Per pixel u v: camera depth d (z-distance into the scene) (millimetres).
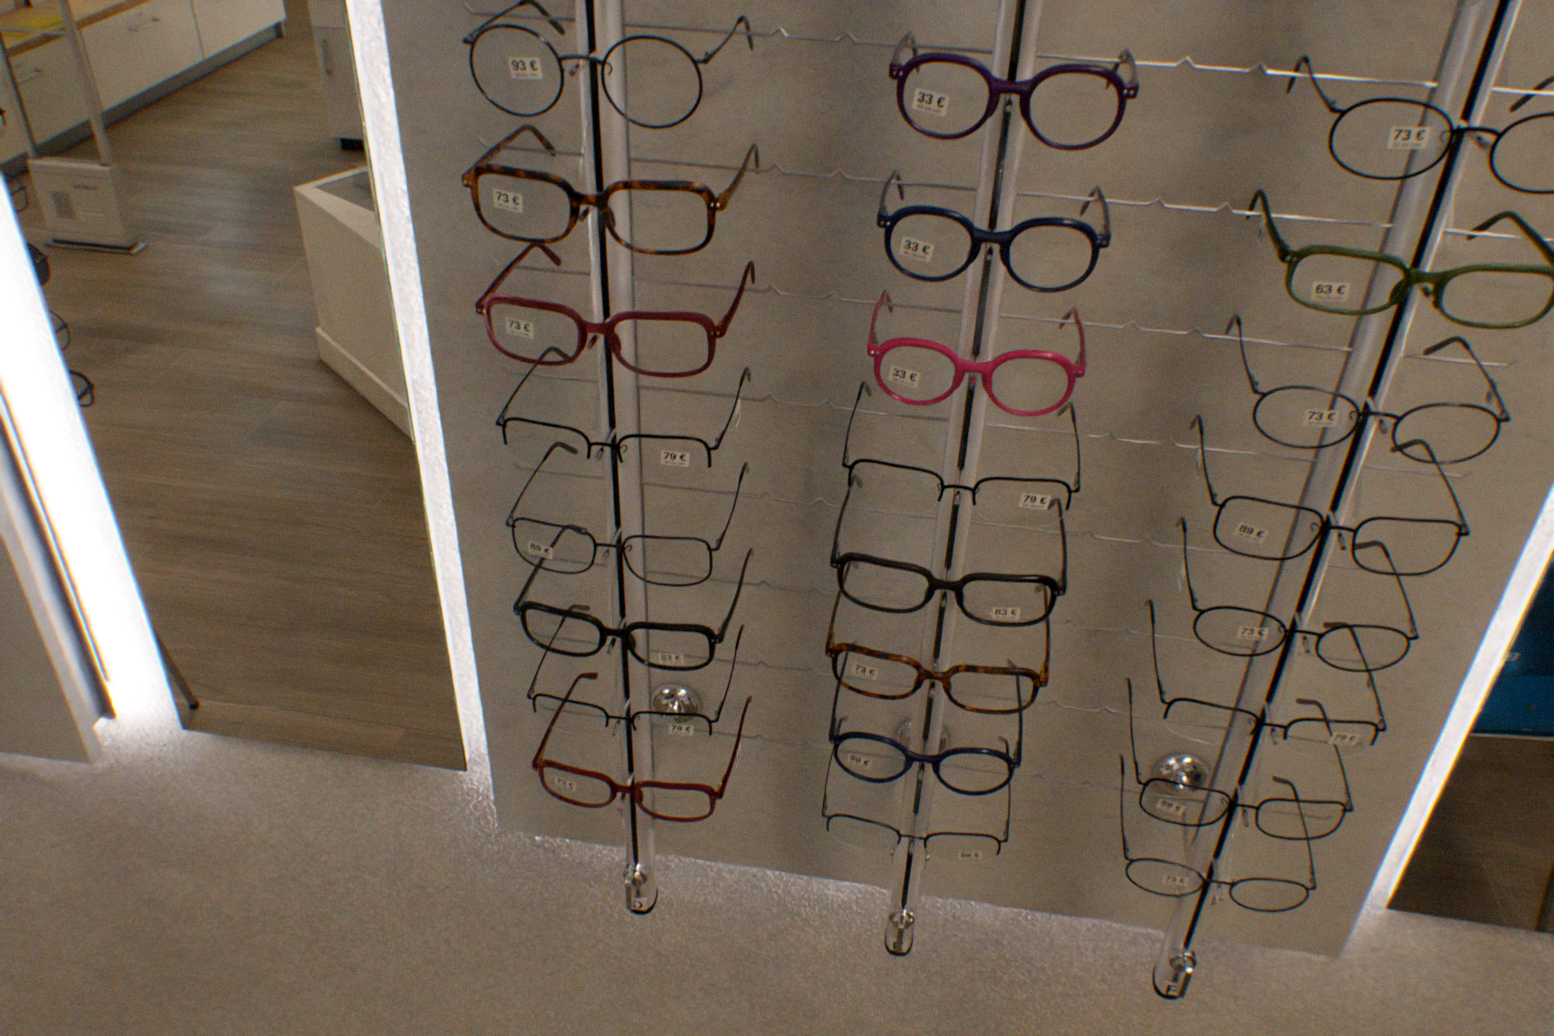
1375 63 739
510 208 699
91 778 1472
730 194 696
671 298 899
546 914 1474
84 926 1651
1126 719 1048
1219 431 887
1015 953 1376
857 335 892
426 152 868
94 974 1714
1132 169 796
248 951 1621
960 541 802
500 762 1205
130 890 1588
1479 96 607
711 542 1016
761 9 778
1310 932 1153
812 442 947
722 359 920
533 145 852
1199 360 860
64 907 1634
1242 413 877
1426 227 647
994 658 1035
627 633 861
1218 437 890
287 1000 1671
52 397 1161
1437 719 995
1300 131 767
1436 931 1252
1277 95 757
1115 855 1139
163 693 1367
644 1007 1546
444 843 1432
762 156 830
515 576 1070
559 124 841
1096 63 764
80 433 1180
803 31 782
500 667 1134
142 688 1368
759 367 919
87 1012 1774
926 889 1206
